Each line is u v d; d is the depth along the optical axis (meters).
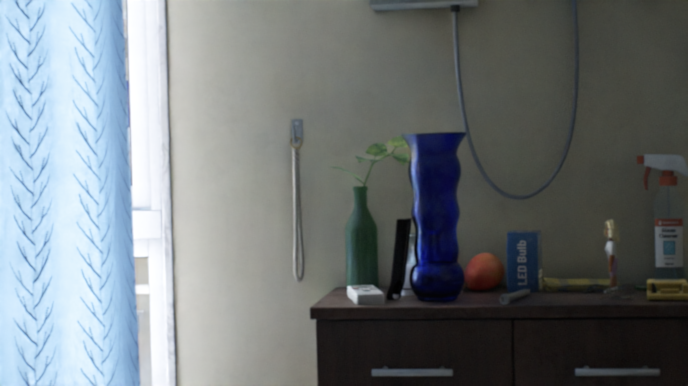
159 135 2.661
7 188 2.496
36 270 2.510
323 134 2.583
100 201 2.569
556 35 2.515
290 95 2.590
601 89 2.506
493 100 2.535
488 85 2.536
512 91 2.530
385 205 2.571
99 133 2.564
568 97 2.515
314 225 2.591
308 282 2.596
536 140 2.526
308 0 2.579
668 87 2.489
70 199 2.569
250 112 2.602
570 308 2.181
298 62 2.586
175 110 2.623
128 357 2.491
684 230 2.493
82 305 2.579
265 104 2.597
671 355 2.167
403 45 2.556
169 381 2.635
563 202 2.523
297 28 2.584
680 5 2.481
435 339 2.220
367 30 2.565
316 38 2.579
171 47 2.620
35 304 2.509
